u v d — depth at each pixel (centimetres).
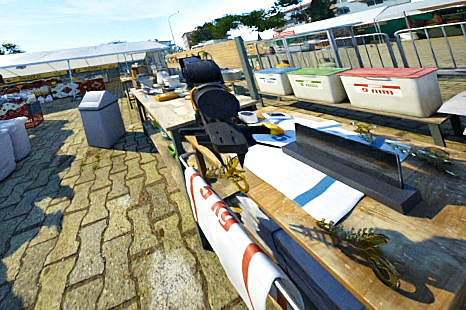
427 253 19.8
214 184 76.5
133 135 173.7
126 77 359.7
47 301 54.9
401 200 24.6
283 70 179.2
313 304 34.1
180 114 73.8
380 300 16.9
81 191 103.4
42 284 59.7
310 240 22.8
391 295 17.1
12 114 213.8
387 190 26.4
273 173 35.4
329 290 30.0
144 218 79.1
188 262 59.7
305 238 23.1
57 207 93.6
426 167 31.4
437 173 29.9
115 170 119.5
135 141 159.7
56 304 53.9
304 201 28.2
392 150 36.8
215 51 99.5
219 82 24.8
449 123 116.3
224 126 21.6
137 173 112.4
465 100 72.8
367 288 17.8
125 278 57.8
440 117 94.0
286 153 40.5
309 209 26.8
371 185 27.7
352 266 19.6
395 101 104.0
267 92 191.5
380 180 28.3
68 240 74.0
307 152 37.9
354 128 47.6
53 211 91.3
